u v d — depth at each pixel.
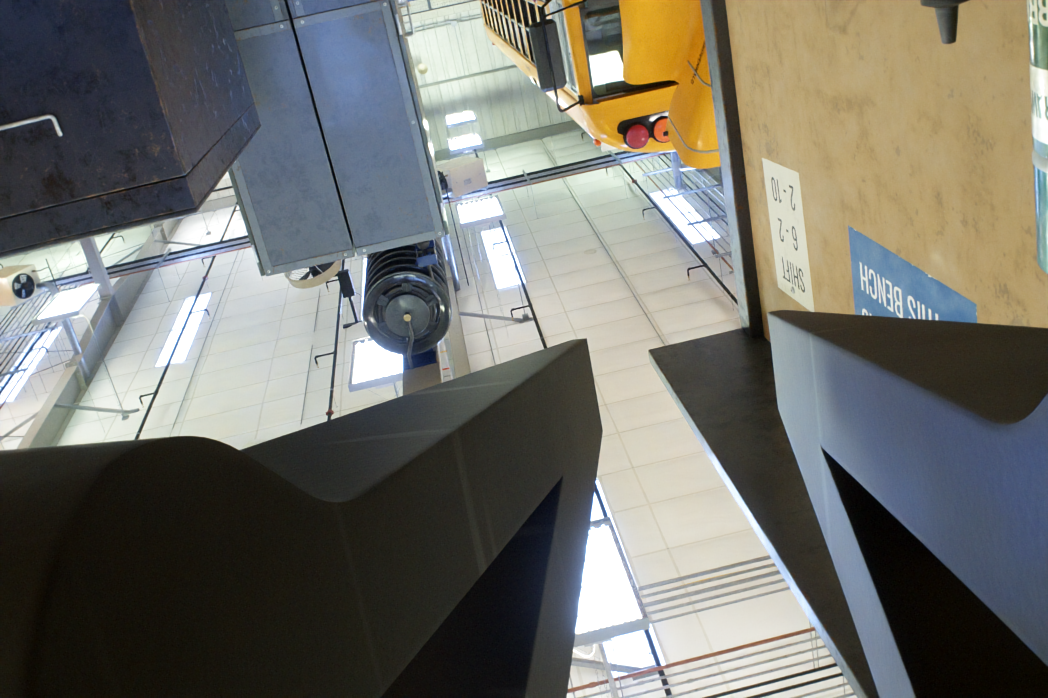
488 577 0.078
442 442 0.059
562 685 0.078
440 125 25.478
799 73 0.864
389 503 0.051
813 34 0.813
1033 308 0.579
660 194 20.516
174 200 1.926
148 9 1.908
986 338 0.062
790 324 0.085
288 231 3.261
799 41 0.847
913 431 0.054
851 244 0.834
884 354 0.063
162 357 17.744
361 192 3.245
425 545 0.055
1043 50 0.373
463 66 25.013
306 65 3.089
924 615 0.066
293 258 3.294
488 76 25.202
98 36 1.806
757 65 0.967
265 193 3.209
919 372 0.056
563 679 0.078
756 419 0.988
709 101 5.571
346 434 0.064
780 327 0.090
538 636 0.073
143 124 1.870
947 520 0.051
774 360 0.096
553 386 0.084
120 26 1.805
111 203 1.913
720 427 0.987
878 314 0.811
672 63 5.851
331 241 3.289
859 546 0.072
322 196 3.234
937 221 0.676
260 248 3.267
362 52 3.096
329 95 3.128
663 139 7.727
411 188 3.260
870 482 0.066
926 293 0.715
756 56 0.964
